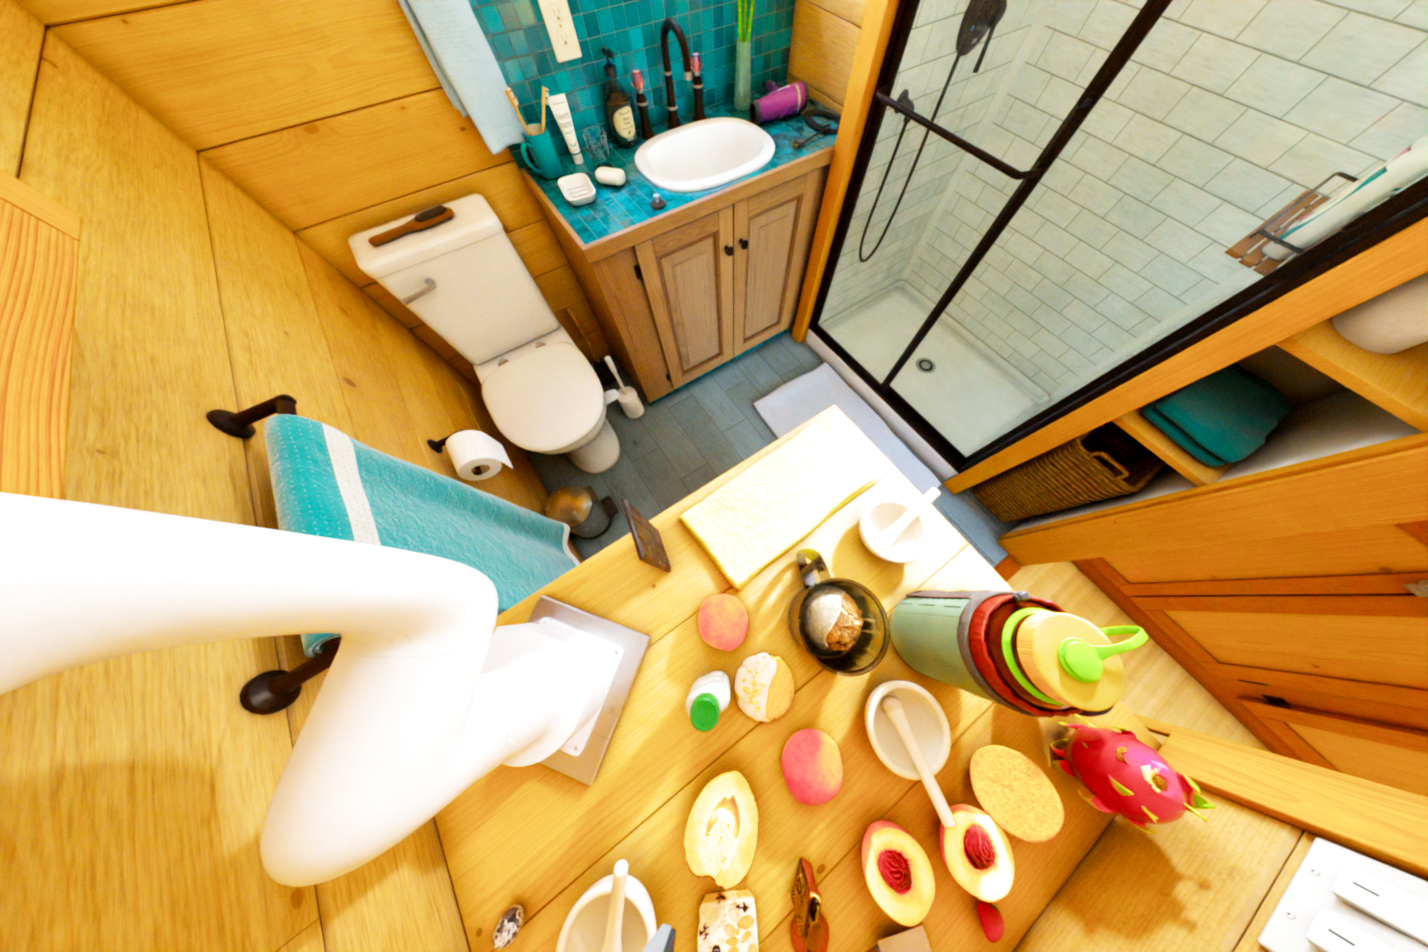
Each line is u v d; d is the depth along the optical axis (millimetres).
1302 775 319
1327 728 966
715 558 489
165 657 283
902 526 473
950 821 331
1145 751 328
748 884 367
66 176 440
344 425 625
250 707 307
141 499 326
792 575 491
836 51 1051
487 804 391
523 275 1087
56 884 199
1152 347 778
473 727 242
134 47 599
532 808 390
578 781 400
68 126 483
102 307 390
